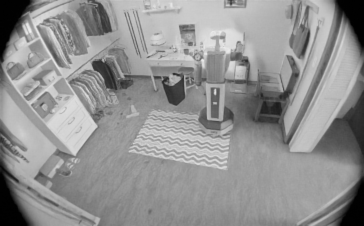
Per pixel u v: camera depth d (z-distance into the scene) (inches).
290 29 97.16
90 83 105.15
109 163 95.83
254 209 69.18
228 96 126.01
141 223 70.73
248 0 94.03
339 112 93.59
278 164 82.46
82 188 85.74
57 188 86.75
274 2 90.32
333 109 62.09
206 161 89.25
